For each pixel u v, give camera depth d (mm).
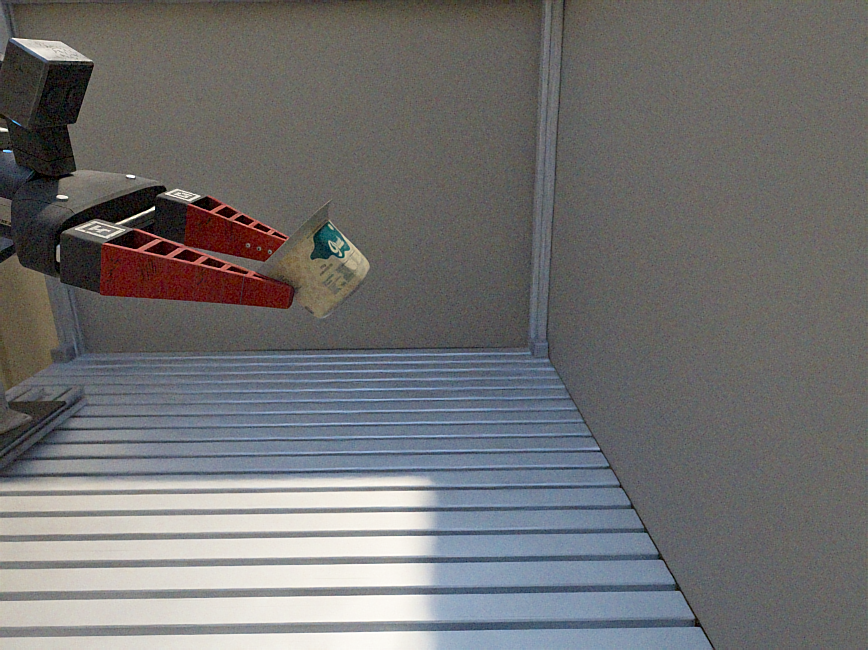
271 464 691
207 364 1010
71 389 837
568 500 616
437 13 906
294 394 885
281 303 333
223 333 1068
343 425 791
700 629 451
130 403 863
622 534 561
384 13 905
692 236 462
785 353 343
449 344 1079
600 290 712
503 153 973
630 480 613
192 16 904
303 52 922
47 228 299
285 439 754
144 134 958
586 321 777
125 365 1010
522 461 692
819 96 310
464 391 889
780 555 350
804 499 327
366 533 572
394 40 918
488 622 462
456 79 936
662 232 521
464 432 763
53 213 305
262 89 938
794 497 336
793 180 333
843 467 296
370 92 941
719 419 422
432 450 719
